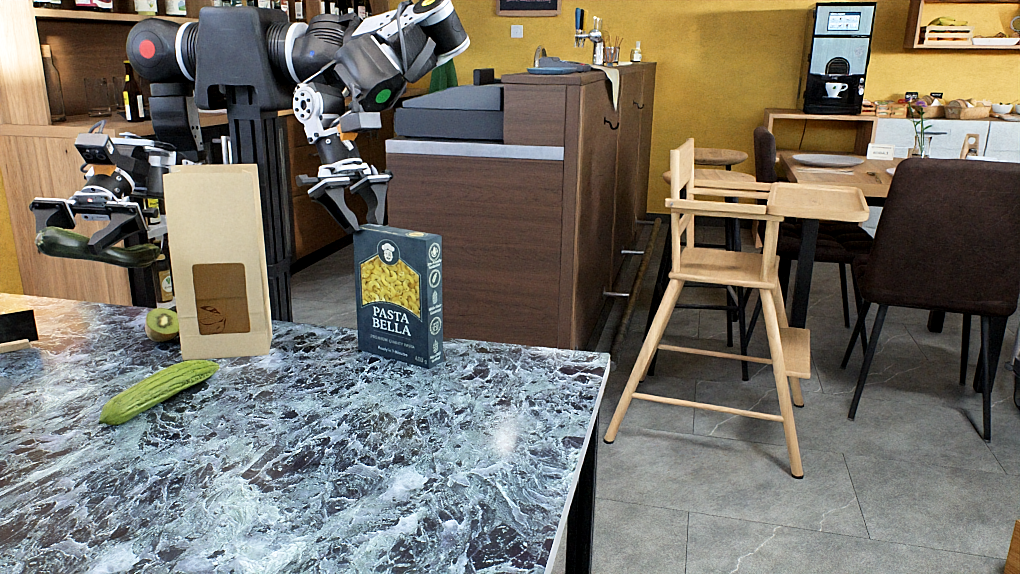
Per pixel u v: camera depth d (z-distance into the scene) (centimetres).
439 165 243.3
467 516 75.5
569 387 104.6
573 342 249.9
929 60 479.6
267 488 79.9
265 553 69.7
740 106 515.2
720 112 519.5
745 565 185.0
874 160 322.9
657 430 250.3
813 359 309.4
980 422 258.0
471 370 109.8
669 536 195.7
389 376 107.5
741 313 284.2
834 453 237.1
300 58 122.8
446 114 244.7
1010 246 229.1
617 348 262.4
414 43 112.1
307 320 347.6
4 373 107.2
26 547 70.2
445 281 254.2
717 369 298.7
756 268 234.2
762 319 355.0
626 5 515.6
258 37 123.1
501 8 535.7
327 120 110.8
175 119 132.8
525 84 229.3
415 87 568.7
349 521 74.5
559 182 235.0
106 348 116.4
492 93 240.1
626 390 237.8
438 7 111.5
